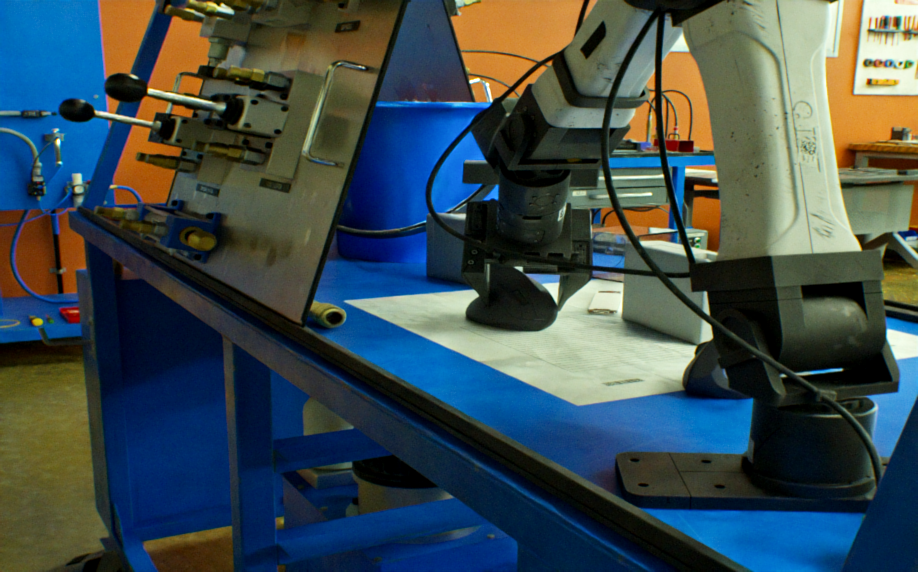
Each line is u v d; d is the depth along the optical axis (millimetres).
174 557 2156
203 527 2037
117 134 1939
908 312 1041
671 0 583
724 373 753
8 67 3599
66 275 4289
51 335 3622
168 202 1418
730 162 582
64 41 3658
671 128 5500
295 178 1028
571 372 830
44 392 3347
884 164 6288
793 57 561
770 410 557
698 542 494
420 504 1256
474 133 907
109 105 4202
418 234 1367
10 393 3333
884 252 6473
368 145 1341
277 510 2101
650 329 990
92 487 2538
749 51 557
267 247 1050
